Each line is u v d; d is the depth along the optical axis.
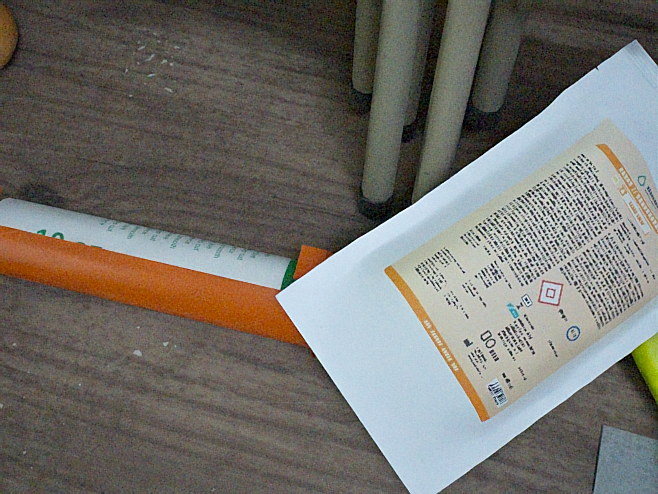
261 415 0.472
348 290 0.437
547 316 0.423
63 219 0.479
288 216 0.537
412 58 0.436
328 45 0.609
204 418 0.471
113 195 0.546
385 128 0.468
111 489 0.453
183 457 0.461
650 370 0.455
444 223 0.433
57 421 0.472
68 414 0.474
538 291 0.422
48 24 0.622
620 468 0.453
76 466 0.459
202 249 0.469
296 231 0.531
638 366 0.465
